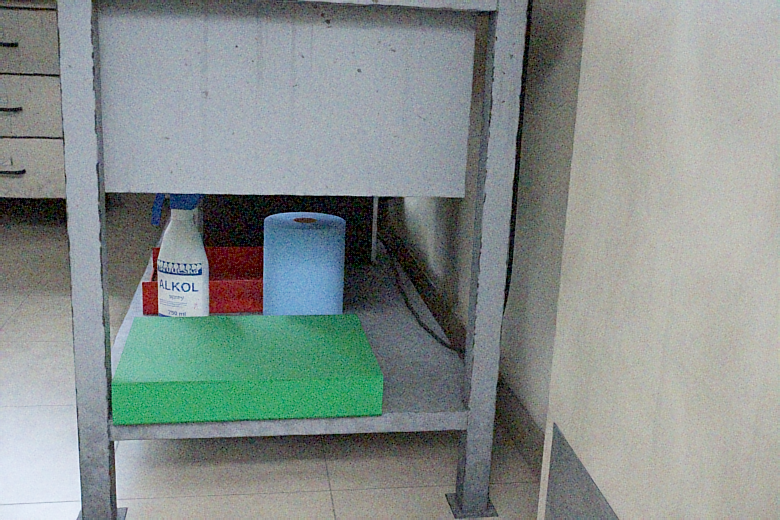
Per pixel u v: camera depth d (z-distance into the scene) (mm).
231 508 1209
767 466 513
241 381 1105
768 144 517
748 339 536
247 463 1337
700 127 604
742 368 543
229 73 1060
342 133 1100
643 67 705
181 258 1393
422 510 1226
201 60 1051
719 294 574
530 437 1358
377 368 1165
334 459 1362
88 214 1035
